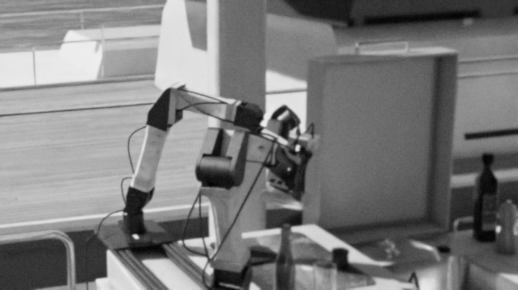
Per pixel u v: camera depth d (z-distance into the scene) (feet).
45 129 21.634
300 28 18.252
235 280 6.268
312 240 8.322
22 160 18.699
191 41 24.189
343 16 16.664
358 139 9.050
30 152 19.370
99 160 18.454
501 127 17.681
